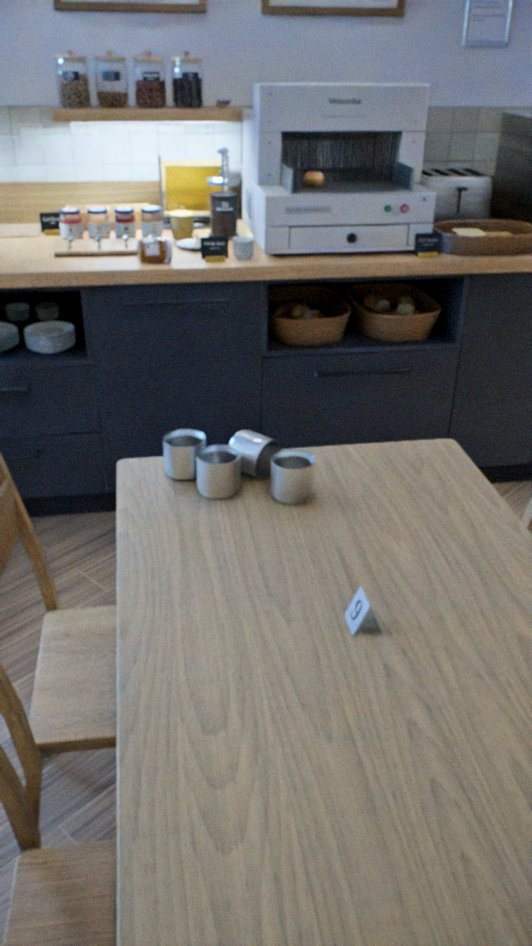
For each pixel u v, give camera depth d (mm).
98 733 1414
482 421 2942
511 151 2944
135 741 1028
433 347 2763
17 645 2290
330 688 1115
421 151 2651
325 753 1015
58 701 1479
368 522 1491
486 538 1450
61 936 1099
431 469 1674
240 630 1220
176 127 2906
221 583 1322
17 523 1605
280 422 2808
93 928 1109
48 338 2583
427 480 1633
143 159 2940
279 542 1429
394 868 877
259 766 996
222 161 2695
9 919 1118
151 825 920
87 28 2715
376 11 2814
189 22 2755
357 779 981
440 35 2905
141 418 2714
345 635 1213
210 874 868
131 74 2804
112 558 2670
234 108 2812
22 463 2724
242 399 2741
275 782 975
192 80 2693
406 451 1744
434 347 2763
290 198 2500
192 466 1596
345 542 1432
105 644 1617
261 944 803
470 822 930
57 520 2870
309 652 1179
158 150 2934
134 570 1350
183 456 1580
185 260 2548
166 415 2724
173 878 863
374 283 3046
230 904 839
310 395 2776
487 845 904
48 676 1536
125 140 2899
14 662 2229
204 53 2809
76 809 1815
